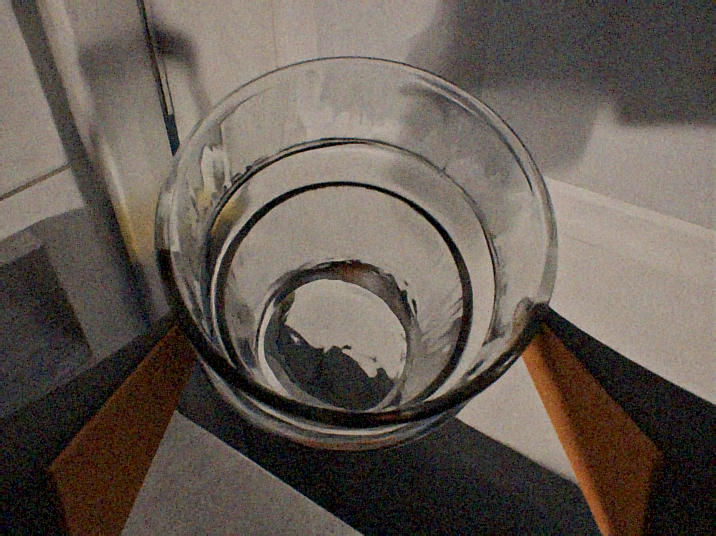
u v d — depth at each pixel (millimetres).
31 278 341
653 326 273
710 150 232
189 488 328
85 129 374
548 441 358
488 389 366
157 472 335
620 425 78
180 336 118
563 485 388
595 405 86
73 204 377
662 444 71
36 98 333
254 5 315
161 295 454
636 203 261
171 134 1235
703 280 248
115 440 86
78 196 378
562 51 246
